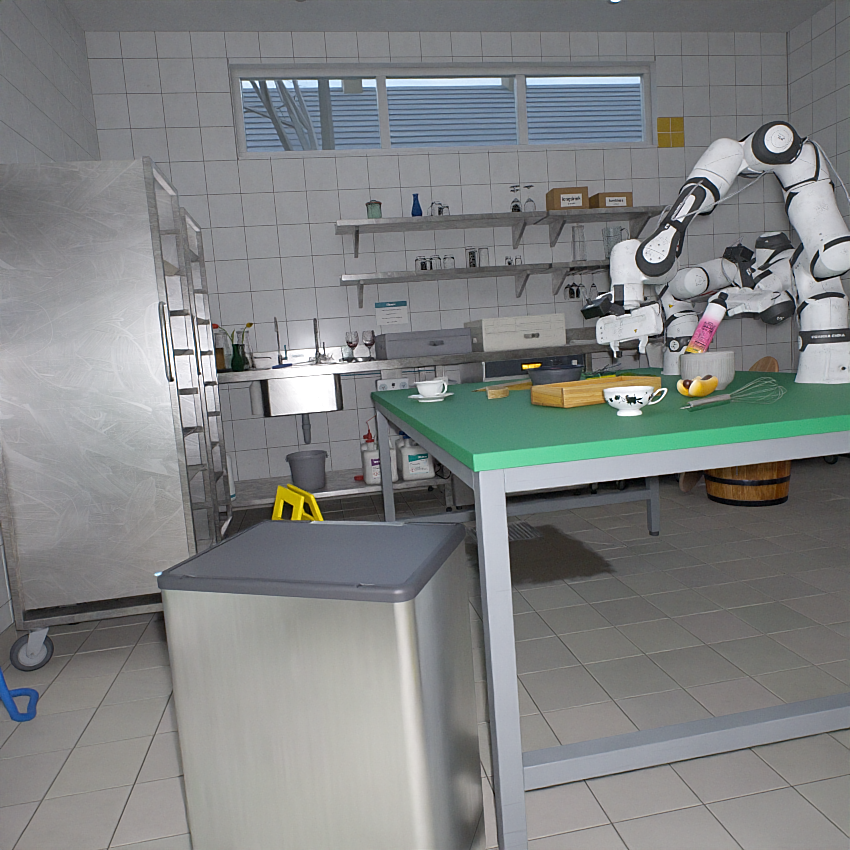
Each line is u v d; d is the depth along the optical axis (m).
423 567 0.963
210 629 0.999
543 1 3.843
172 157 3.918
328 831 0.977
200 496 2.546
